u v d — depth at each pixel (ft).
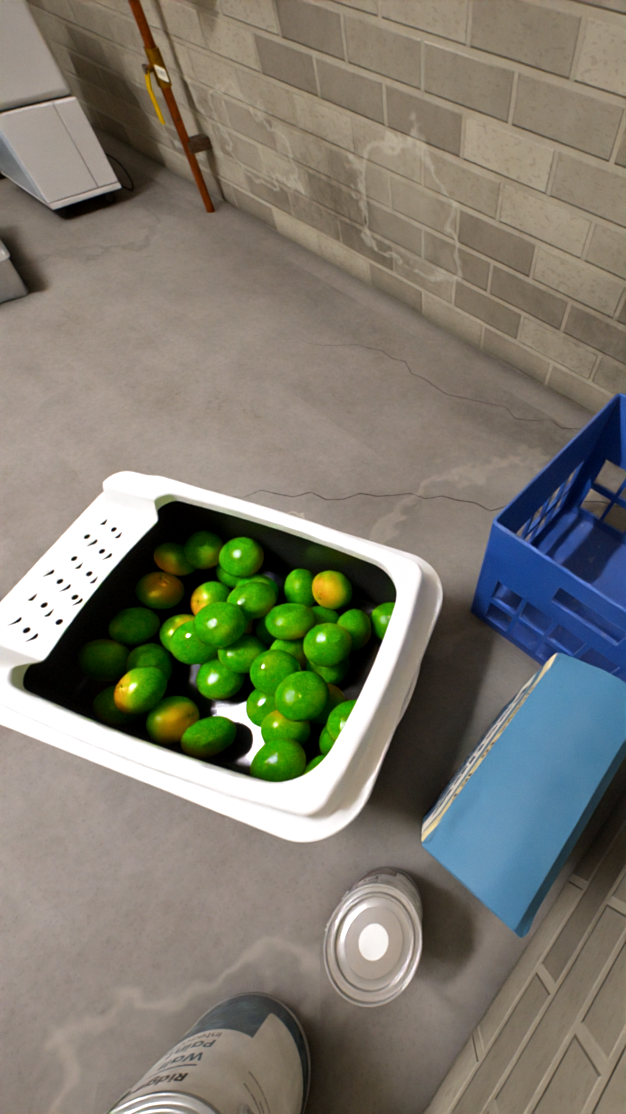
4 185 4.540
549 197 2.489
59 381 3.219
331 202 3.598
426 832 1.138
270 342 3.529
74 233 4.166
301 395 3.256
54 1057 1.586
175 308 3.686
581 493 2.644
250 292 3.838
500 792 1.120
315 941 1.771
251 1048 1.378
